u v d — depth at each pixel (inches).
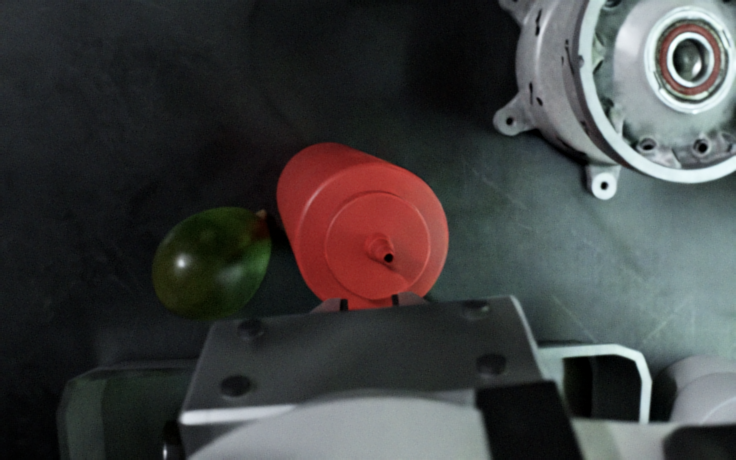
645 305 19.24
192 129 17.30
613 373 18.45
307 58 17.41
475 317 7.03
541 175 18.45
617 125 14.71
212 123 17.34
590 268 18.92
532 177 18.43
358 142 17.80
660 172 14.76
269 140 17.55
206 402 6.15
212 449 4.75
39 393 17.62
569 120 17.10
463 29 17.76
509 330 6.76
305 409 4.72
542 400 4.50
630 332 19.28
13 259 17.16
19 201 17.01
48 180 17.03
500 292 18.70
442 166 18.12
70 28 16.67
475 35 17.82
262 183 17.65
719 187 19.09
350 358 6.59
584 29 14.21
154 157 17.27
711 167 14.90
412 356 6.52
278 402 6.06
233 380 6.28
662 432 4.77
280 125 17.53
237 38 17.16
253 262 16.10
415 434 4.40
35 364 17.52
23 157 16.90
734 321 19.65
